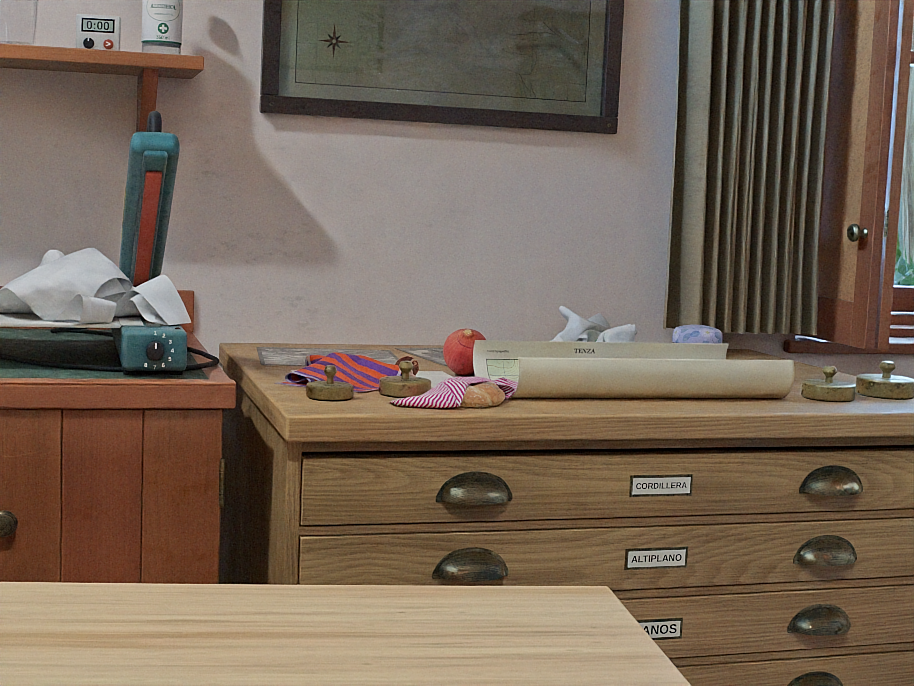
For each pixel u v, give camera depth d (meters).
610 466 1.787
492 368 2.007
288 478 1.670
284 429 1.636
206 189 2.300
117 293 1.835
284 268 2.354
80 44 2.123
